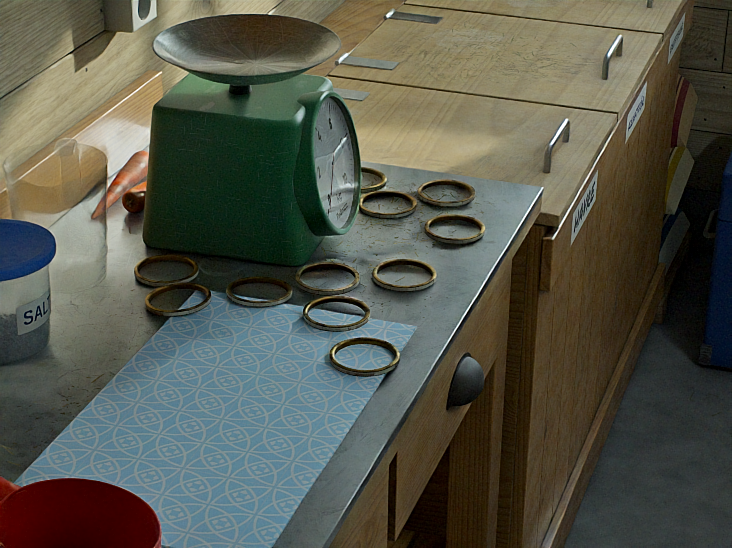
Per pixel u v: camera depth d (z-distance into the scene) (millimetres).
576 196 2324
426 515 2469
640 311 3296
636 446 3168
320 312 1832
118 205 2087
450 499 2317
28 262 1688
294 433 1611
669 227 3685
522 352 2294
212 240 1947
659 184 3301
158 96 2266
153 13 2168
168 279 1906
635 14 2954
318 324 1795
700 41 3702
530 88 2614
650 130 3048
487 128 2461
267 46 1996
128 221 2045
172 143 1916
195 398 1667
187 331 1790
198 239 1951
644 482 3060
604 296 2832
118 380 1696
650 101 2870
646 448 3163
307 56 1959
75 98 2084
